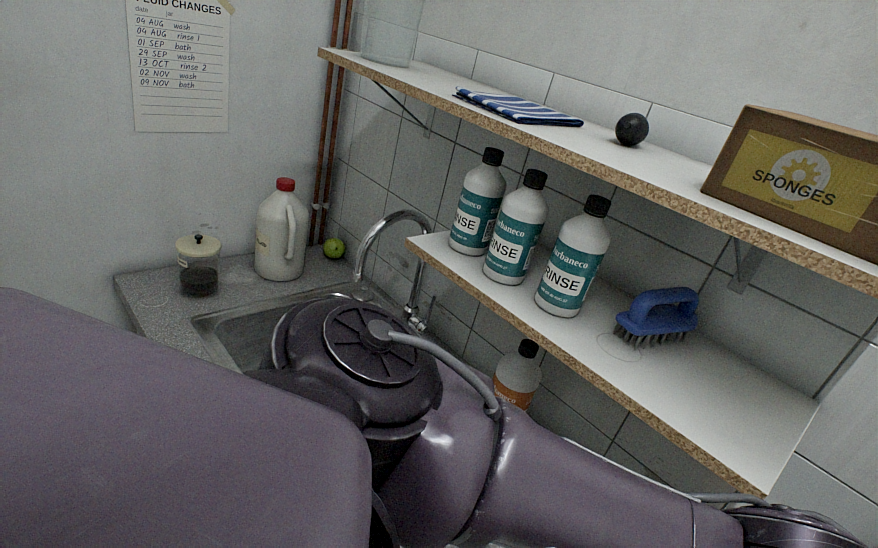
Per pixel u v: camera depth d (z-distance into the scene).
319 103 1.369
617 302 0.837
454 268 0.816
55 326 0.164
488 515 0.249
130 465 0.127
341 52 0.969
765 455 0.573
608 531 0.258
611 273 0.898
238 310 1.206
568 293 0.725
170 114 1.134
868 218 0.449
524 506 0.251
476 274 0.814
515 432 0.265
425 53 1.137
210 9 1.080
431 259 0.840
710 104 0.733
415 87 0.791
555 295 0.733
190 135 1.188
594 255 0.694
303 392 0.210
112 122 1.068
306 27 1.239
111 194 1.139
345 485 0.137
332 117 1.418
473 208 0.825
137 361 0.159
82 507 0.116
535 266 0.893
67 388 0.144
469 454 0.243
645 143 0.792
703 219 0.513
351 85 1.367
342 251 1.510
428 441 0.241
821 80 0.635
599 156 0.615
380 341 0.246
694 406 0.626
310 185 1.486
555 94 0.913
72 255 1.151
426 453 0.241
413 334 0.275
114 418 0.139
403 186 1.283
